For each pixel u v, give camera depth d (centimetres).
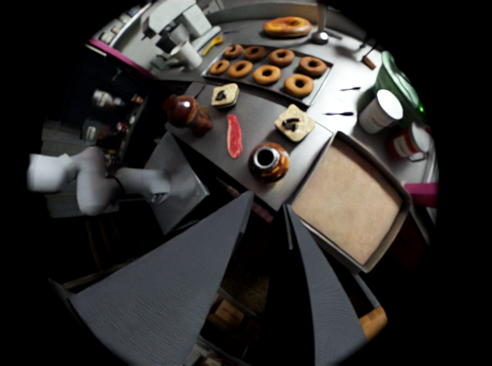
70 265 178.7
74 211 128.7
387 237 13.6
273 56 23.4
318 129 23.5
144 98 71.5
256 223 121.3
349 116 19.6
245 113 31.0
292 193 26.5
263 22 25.7
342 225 20.3
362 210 18.2
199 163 150.3
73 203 123.0
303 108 24.6
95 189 22.2
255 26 27.6
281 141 27.4
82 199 18.4
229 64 32.6
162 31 23.5
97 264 126.2
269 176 22.0
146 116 186.3
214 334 149.7
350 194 19.5
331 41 16.1
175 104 22.7
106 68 67.6
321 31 13.5
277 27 21.6
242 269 126.6
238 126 30.8
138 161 223.4
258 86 27.2
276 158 19.5
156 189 46.3
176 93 75.1
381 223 15.4
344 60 16.4
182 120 25.8
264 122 28.9
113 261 160.6
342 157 20.3
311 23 16.8
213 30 33.5
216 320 90.5
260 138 29.4
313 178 23.3
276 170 20.9
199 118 30.4
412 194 9.3
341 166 20.4
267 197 28.9
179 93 71.6
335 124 21.6
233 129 31.3
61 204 95.3
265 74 27.7
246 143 31.0
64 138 69.5
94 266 323.5
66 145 77.6
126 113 81.4
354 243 18.5
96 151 24.4
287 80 23.2
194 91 39.2
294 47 22.9
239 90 31.8
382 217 15.4
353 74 16.3
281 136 27.3
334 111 21.3
